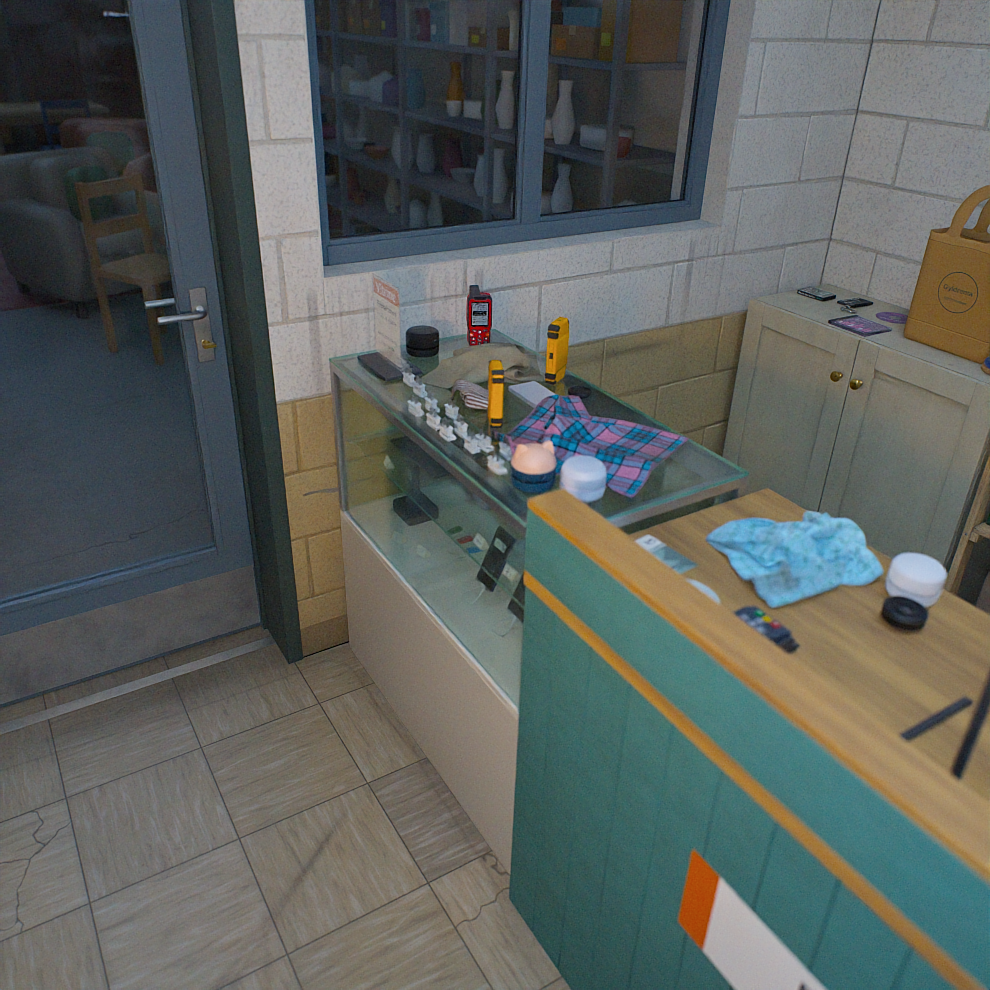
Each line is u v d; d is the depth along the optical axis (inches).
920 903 36.12
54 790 85.51
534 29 88.74
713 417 124.58
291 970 70.34
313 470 93.19
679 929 53.17
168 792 85.65
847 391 105.96
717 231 109.26
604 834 58.50
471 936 73.30
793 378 112.79
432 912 75.13
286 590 97.68
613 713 53.80
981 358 95.77
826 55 106.15
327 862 79.20
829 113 110.82
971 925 34.16
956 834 34.10
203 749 90.64
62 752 89.79
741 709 43.00
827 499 112.31
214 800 84.95
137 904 75.07
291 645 101.47
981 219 97.93
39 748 90.18
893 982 38.75
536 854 68.92
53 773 87.36
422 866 79.09
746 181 108.09
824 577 57.34
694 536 63.33
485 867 79.17
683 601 47.00
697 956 52.14
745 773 43.93
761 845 44.43
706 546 62.20
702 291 112.42
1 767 87.86
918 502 101.31
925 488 100.09
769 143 107.37
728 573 59.30
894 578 56.72
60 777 86.94
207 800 84.93
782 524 62.69
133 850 79.77
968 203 94.81
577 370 106.89
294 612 99.61
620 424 75.14
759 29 99.03
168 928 73.22
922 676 50.59
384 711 96.14
